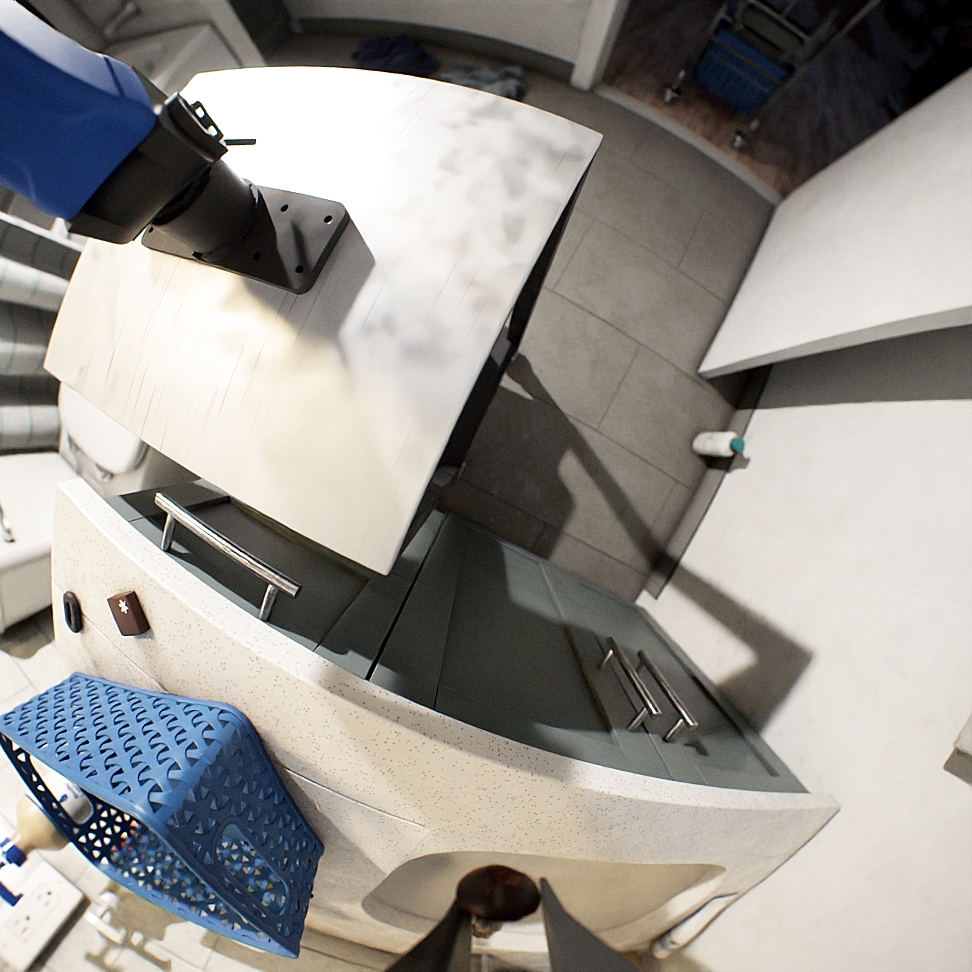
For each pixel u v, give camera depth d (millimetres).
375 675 266
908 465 411
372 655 287
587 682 440
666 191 931
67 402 532
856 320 436
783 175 912
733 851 248
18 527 342
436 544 651
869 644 375
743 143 893
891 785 216
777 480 755
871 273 412
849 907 142
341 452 230
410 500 235
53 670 334
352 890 239
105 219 88
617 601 942
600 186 929
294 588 246
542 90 861
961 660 211
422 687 281
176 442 224
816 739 376
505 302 219
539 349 1002
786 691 484
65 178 51
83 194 66
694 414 1037
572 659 488
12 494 370
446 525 804
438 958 61
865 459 516
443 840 224
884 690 312
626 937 289
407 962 58
